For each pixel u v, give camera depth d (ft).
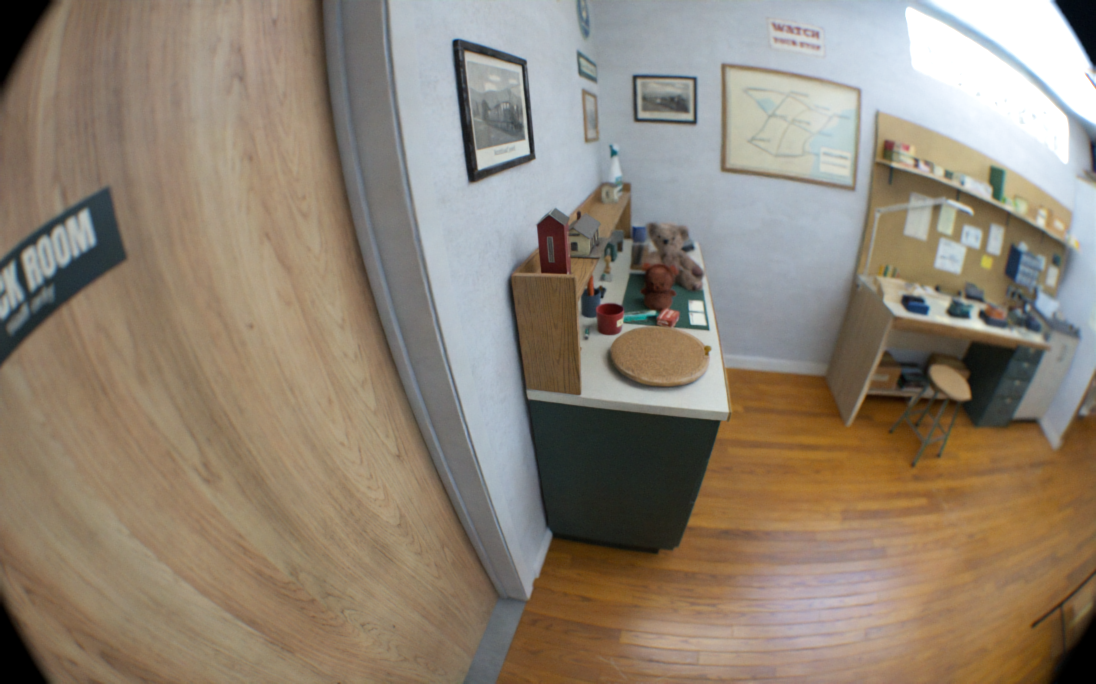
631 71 5.342
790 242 6.110
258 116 1.026
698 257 5.887
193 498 0.904
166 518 0.764
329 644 1.473
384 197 1.630
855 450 5.340
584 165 5.065
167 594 0.660
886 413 5.892
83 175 0.384
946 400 4.030
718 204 6.207
